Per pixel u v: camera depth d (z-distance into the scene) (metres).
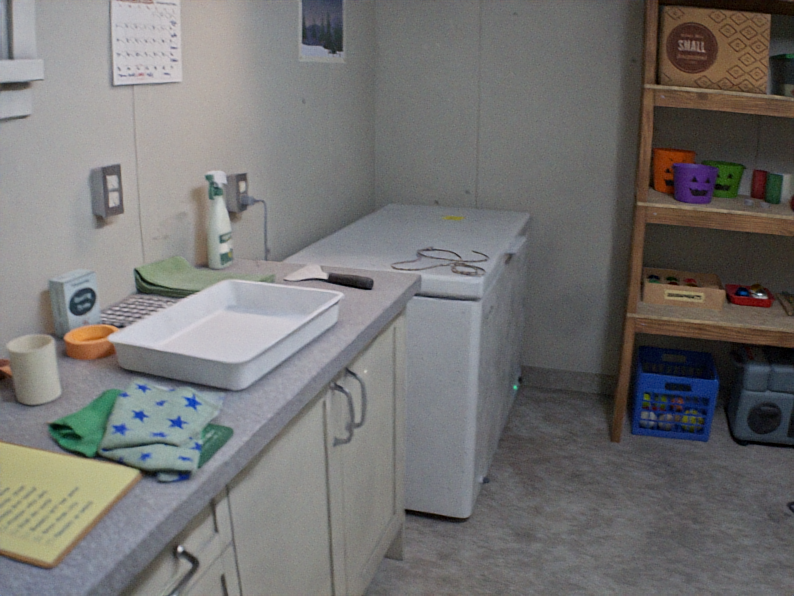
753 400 2.711
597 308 3.212
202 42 1.844
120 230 1.617
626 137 2.958
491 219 2.901
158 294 1.682
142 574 0.854
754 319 2.627
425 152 3.233
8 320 1.293
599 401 3.241
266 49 2.195
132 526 0.795
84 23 1.392
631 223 3.058
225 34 1.950
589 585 2.014
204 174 1.945
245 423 1.061
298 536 1.352
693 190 2.539
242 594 1.117
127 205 1.632
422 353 2.172
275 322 1.491
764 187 2.740
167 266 1.771
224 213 1.897
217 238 1.880
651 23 2.363
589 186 3.066
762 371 2.672
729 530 2.240
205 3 1.827
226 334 1.418
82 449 0.937
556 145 3.056
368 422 1.713
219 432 1.026
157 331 1.355
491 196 3.206
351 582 1.670
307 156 2.592
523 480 2.598
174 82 1.749
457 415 2.199
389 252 2.346
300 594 1.382
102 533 0.777
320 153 2.702
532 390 3.361
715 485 2.518
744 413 2.740
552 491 2.522
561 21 2.892
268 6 2.167
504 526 2.320
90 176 1.490
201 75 1.864
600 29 2.856
